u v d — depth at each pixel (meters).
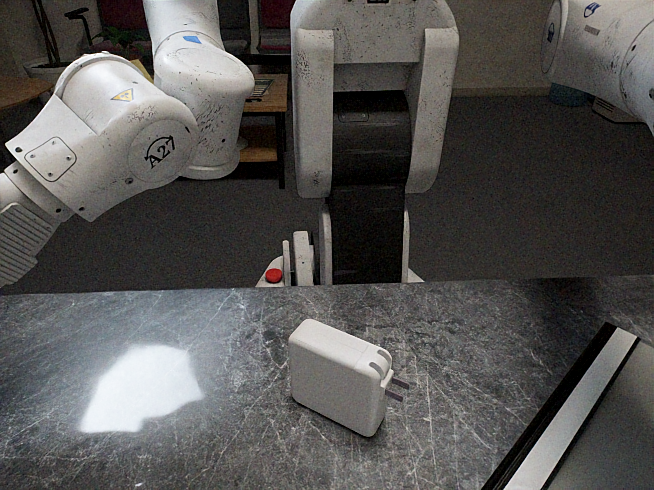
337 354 0.339
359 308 0.499
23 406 0.393
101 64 0.355
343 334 0.355
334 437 0.370
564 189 2.311
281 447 0.363
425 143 0.614
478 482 0.341
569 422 0.378
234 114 0.400
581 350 0.450
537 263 1.785
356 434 0.373
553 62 0.451
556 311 0.497
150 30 0.545
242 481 0.340
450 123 3.115
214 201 2.184
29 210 0.336
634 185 2.353
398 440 0.369
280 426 0.378
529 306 0.503
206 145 0.401
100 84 0.340
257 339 0.460
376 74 0.607
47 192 0.330
